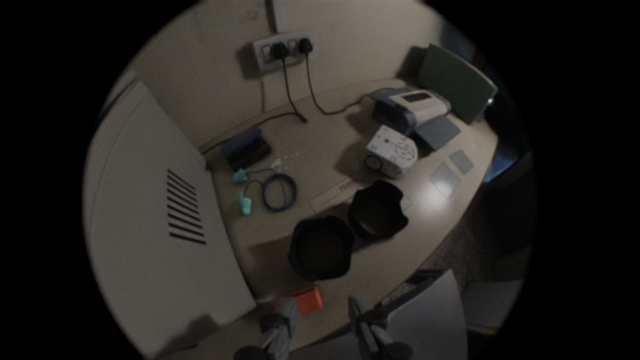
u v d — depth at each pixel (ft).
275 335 0.164
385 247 0.855
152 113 0.481
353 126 1.285
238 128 1.381
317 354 0.699
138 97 0.341
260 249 0.895
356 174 1.071
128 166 0.289
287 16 0.672
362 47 1.193
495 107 4.594
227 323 0.438
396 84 1.693
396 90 1.402
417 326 0.705
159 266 0.303
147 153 0.415
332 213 0.963
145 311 0.169
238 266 0.813
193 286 0.401
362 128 1.271
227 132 1.374
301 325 0.704
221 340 0.649
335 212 0.965
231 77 0.966
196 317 0.323
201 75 0.796
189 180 0.732
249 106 1.312
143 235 0.291
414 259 0.806
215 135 1.354
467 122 1.334
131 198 0.282
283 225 0.950
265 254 0.881
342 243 0.867
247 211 0.930
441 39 1.100
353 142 1.201
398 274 0.781
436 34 1.004
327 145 1.199
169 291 0.289
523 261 1.126
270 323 0.189
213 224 0.794
